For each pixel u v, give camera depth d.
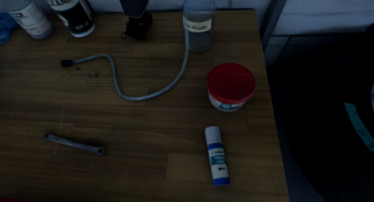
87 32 0.476
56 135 0.342
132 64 0.413
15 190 0.299
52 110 0.370
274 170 0.279
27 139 0.343
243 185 0.273
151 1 0.492
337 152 0.344
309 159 0.424
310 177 0.441
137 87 0.380
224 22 0.455
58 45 0.468
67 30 0.495
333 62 0.430
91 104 0.369
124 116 0.349
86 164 0.310
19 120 0.365
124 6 0.386
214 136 0.289
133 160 0.306
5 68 0.442
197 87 0.367
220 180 0.258
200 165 0.293
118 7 0.516
